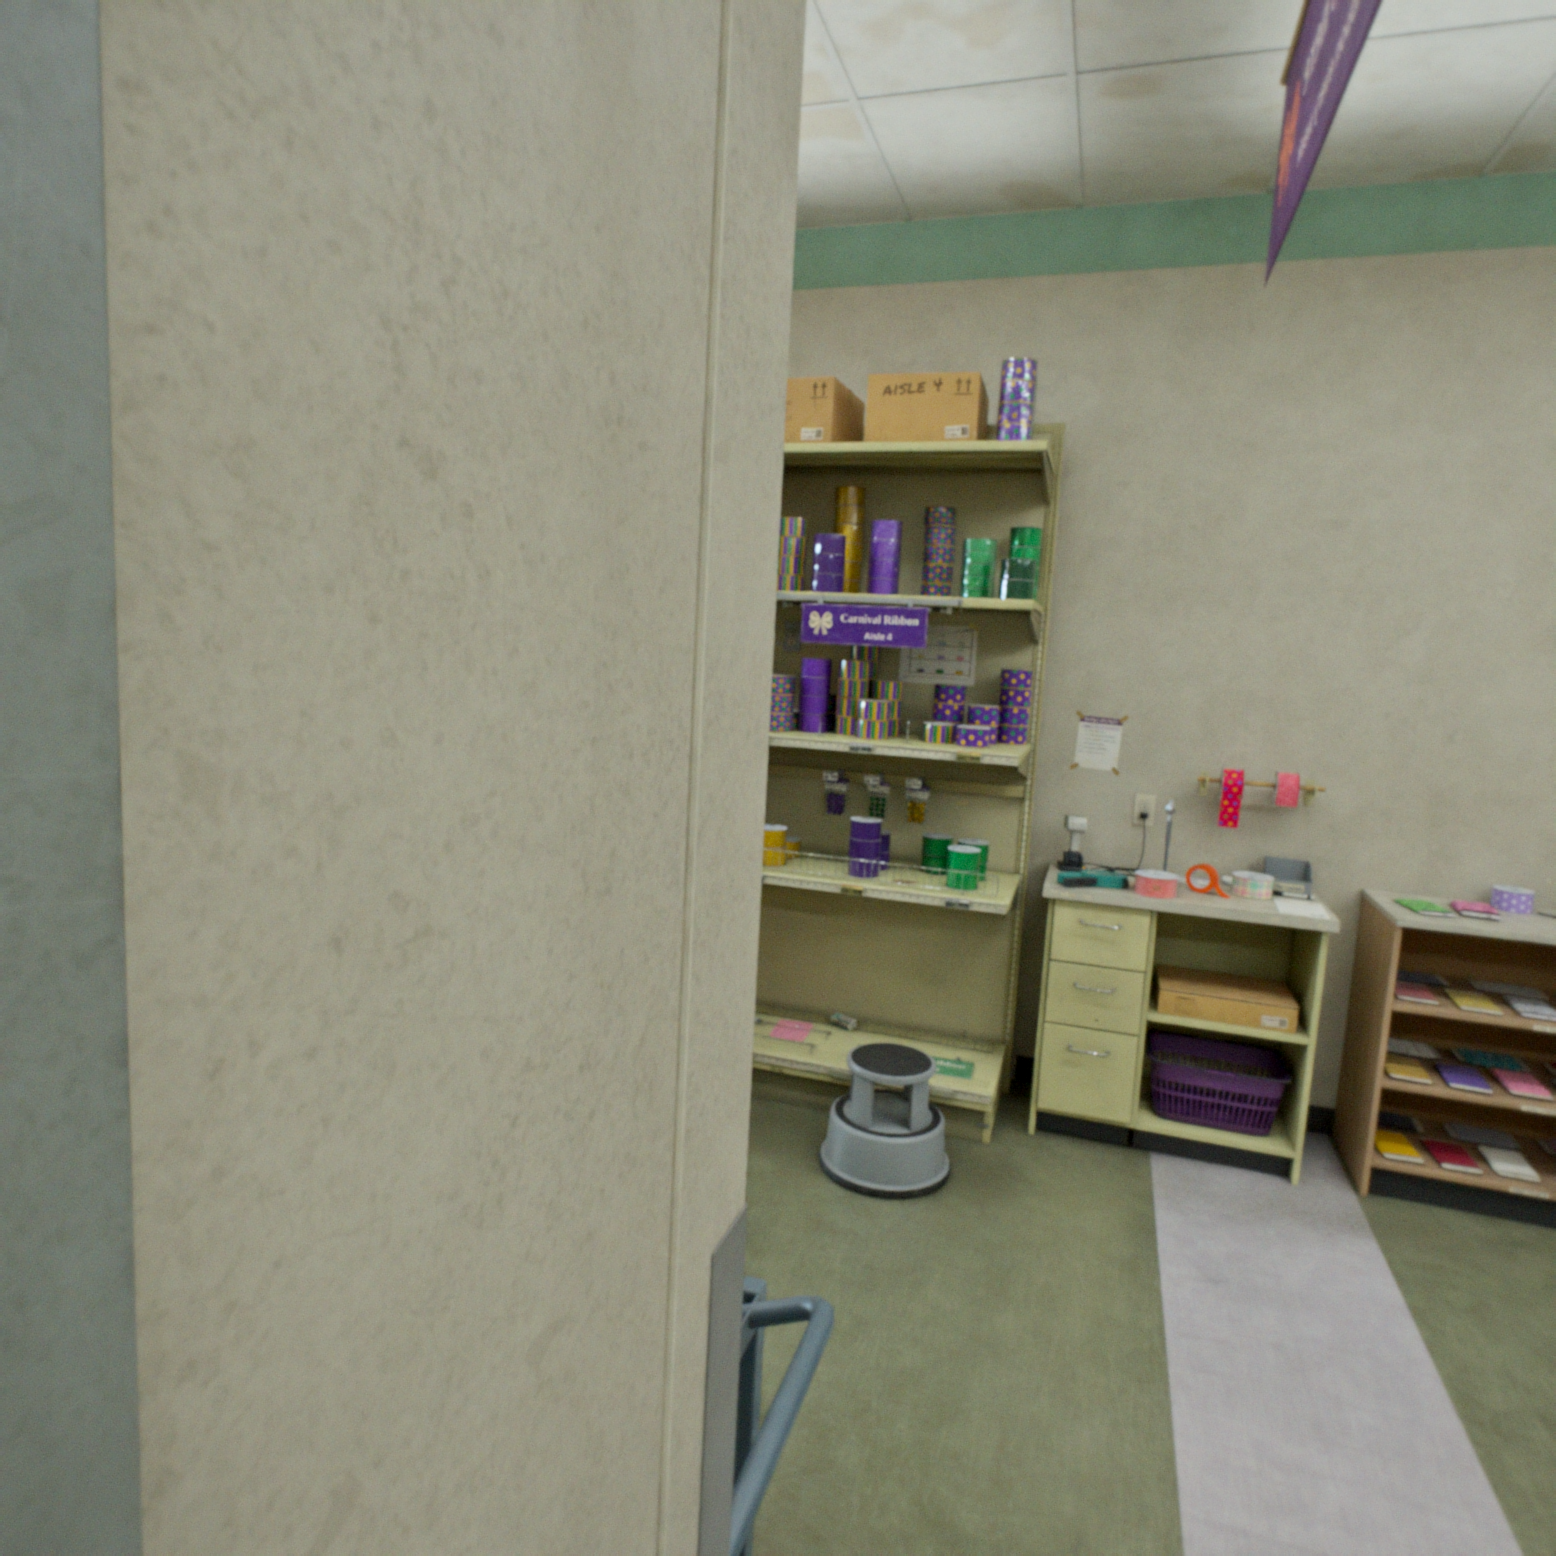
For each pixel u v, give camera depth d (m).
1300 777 3.464
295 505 0.216
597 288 0.328
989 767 3.652
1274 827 3.505
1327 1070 3.530
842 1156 3.054
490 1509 0.331
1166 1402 2.215
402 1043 0.267
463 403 0.267
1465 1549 1.880
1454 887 3.353
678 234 0.381
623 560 0.361
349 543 0.232
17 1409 0.163
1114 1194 3.074
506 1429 0.337
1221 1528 1.897
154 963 0.193
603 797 0.363
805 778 3.877
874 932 3.853
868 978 3.879
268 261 0.204
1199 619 3.512
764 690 0.523
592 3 0.310
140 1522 0.187
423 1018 0.274
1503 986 3.281
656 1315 0.456
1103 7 2.434
